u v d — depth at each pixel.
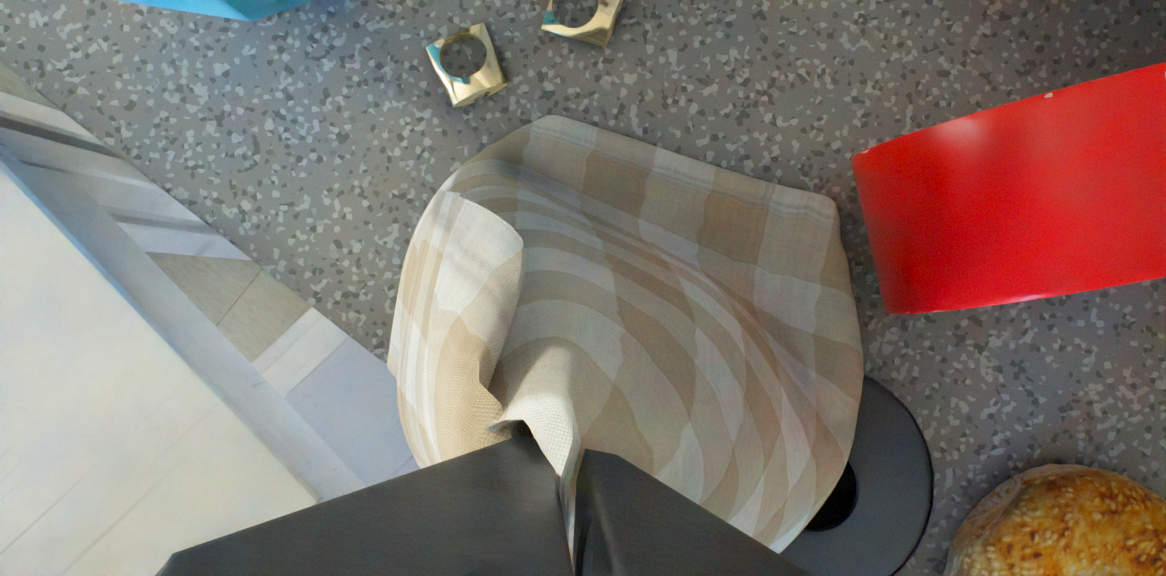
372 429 1.037
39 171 0.373
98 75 0.378
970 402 0.374
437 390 0.143
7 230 0.344
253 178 0.377
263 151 0.377
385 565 0.086
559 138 0.371
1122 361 0.374
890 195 0.293
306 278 0.377
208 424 0.343
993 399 0.374
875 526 0.346
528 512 0.105
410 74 0.377
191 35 0.378
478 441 0.133
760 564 0.105
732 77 0.376
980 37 0.375
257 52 0.377
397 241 0.377
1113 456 0.374
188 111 0.378
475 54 0.377
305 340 1.140
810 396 0.314
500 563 0.091
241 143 0.377
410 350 0.296
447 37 0.372
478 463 0.116
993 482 0.374
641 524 0.108
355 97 0.377
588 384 0.139
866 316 0.375
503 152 0.360
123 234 0.393
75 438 0.344
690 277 0.286
